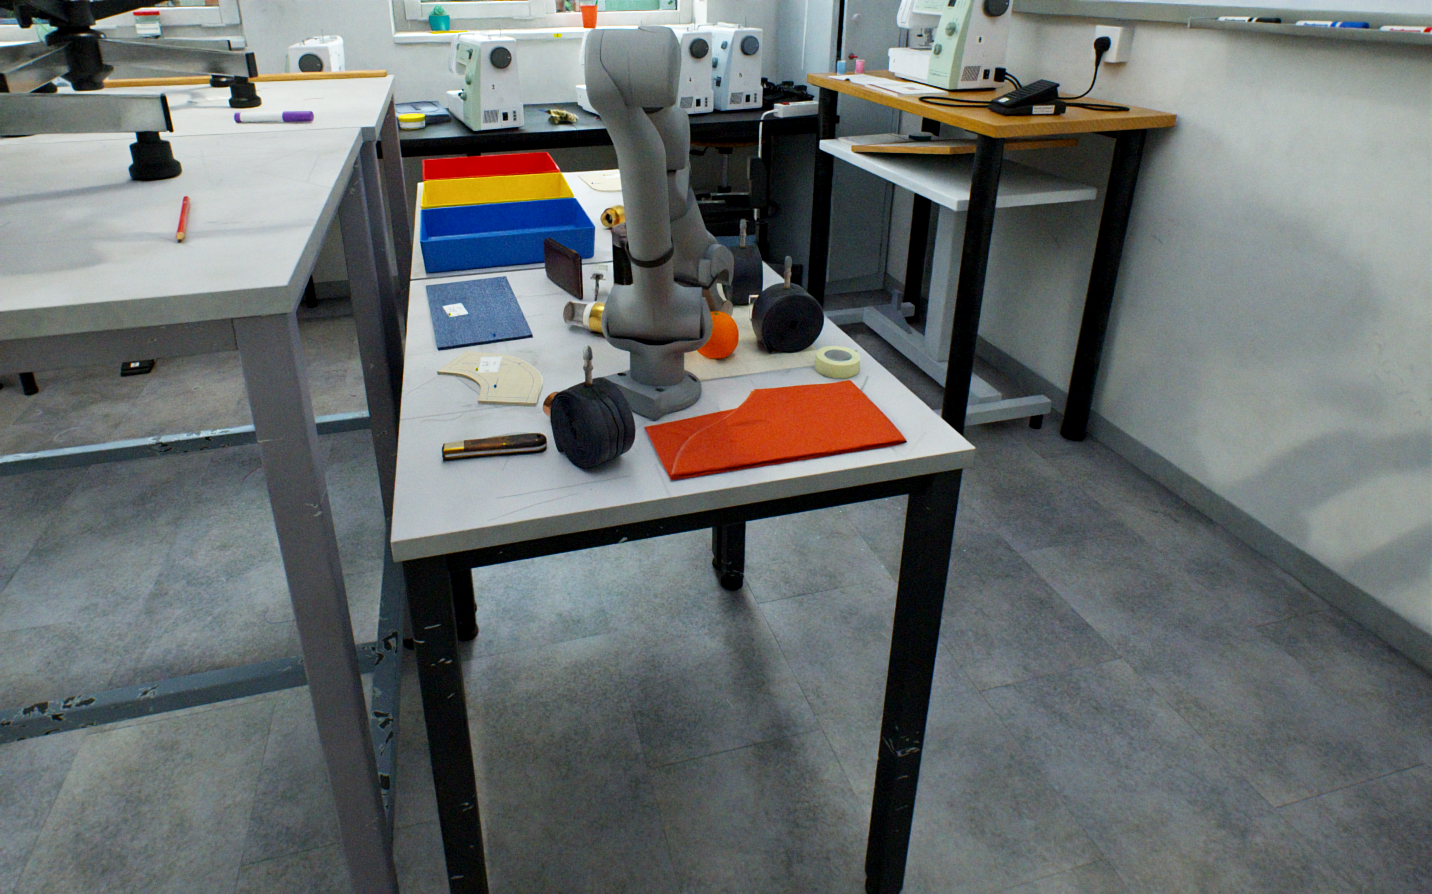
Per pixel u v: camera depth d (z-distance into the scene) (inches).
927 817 49.34
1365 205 60.34
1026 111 74.17
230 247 28.29
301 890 45.77
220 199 34.33
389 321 55.16
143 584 68.87
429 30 126.90
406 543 29.40
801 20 122.63
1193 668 59.58
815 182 108.09
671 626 63.89
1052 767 52.34
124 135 48.26
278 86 68.53
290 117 51.38
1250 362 70.45
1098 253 81.38
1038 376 96.73
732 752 53.56
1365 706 56.39
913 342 101.73
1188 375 76.69
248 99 57.44
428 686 32.10
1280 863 46.62
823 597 66.67
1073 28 86.48
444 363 42.48
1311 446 65.98
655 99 26.66
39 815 50.01
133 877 46.52
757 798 50.58
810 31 120.01
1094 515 76.26
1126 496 78.93
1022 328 99.06
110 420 94.31
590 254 57.53
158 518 77.22
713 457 33.51
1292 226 65.77
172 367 106.87
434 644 31.49
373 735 41.10
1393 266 58.91
